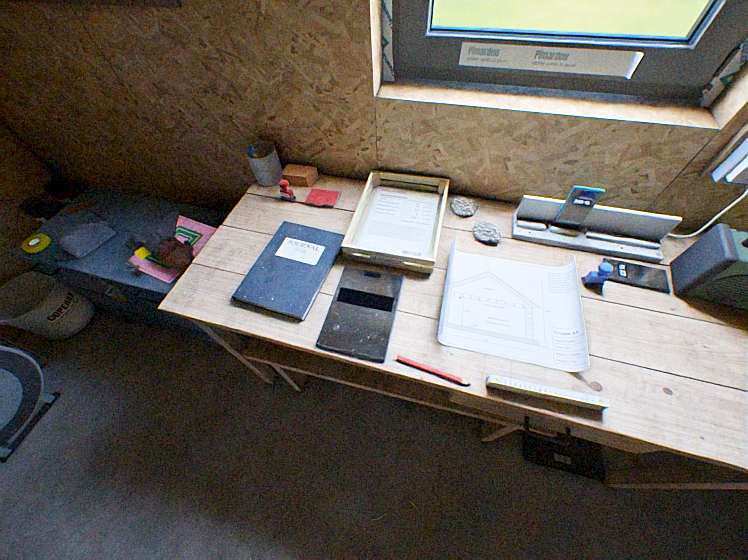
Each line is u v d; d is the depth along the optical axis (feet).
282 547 3.666
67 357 5.185
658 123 2.369
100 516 3.922
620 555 3.487
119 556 3.691
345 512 3.826
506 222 3.133
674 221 2.614
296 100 3.061
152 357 5.112
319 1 2.348
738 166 2.286
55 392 4.817
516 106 2.601
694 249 2.487
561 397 2.076
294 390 4.697
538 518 3.705
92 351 5.225
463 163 3.104
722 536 3.536
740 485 2.381
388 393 3.244
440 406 3.132
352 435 4.310
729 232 2.268
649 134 2.445
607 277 2.558
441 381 2.270
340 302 2.647
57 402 4.766
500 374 2.278
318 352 2.452
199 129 3.723
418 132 2.973
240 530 3.776
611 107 2.522
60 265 3.852
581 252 2.873
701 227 2.945
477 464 4.045
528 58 2.485
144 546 3.733
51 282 5.383
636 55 2.285
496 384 2.158
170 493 4.026
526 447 4.060
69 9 2.959
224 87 3.169
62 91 3.851
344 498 3.907
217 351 5.117
